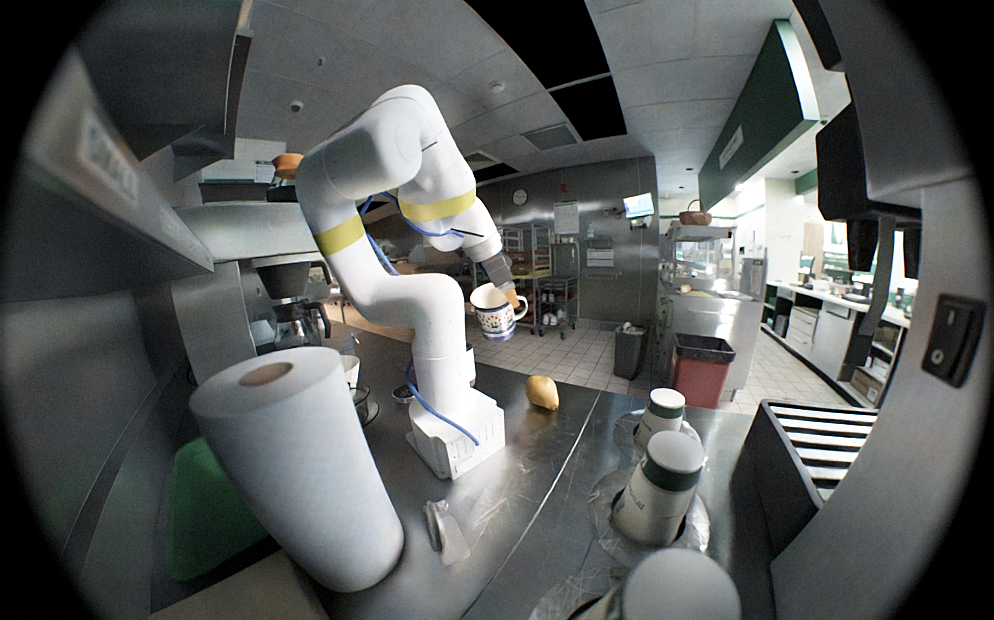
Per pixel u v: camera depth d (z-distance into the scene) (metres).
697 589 0.058
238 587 0.082
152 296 0.356
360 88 1.347
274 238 0.498
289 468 0.110
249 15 0.240
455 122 2.123
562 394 0.513
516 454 0.350
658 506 0.175
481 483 0.296
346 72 1.132
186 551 0.098
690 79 1.132
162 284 0.437
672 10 0.613
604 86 1.467
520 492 0.278
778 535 0.110
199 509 0.158
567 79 1.437
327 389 0.142
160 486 0.151
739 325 1.392
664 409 0.305
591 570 0.163
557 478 0.296
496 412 0.348
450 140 0.278
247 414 0.094
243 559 0.129
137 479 0.110
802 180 1.924
